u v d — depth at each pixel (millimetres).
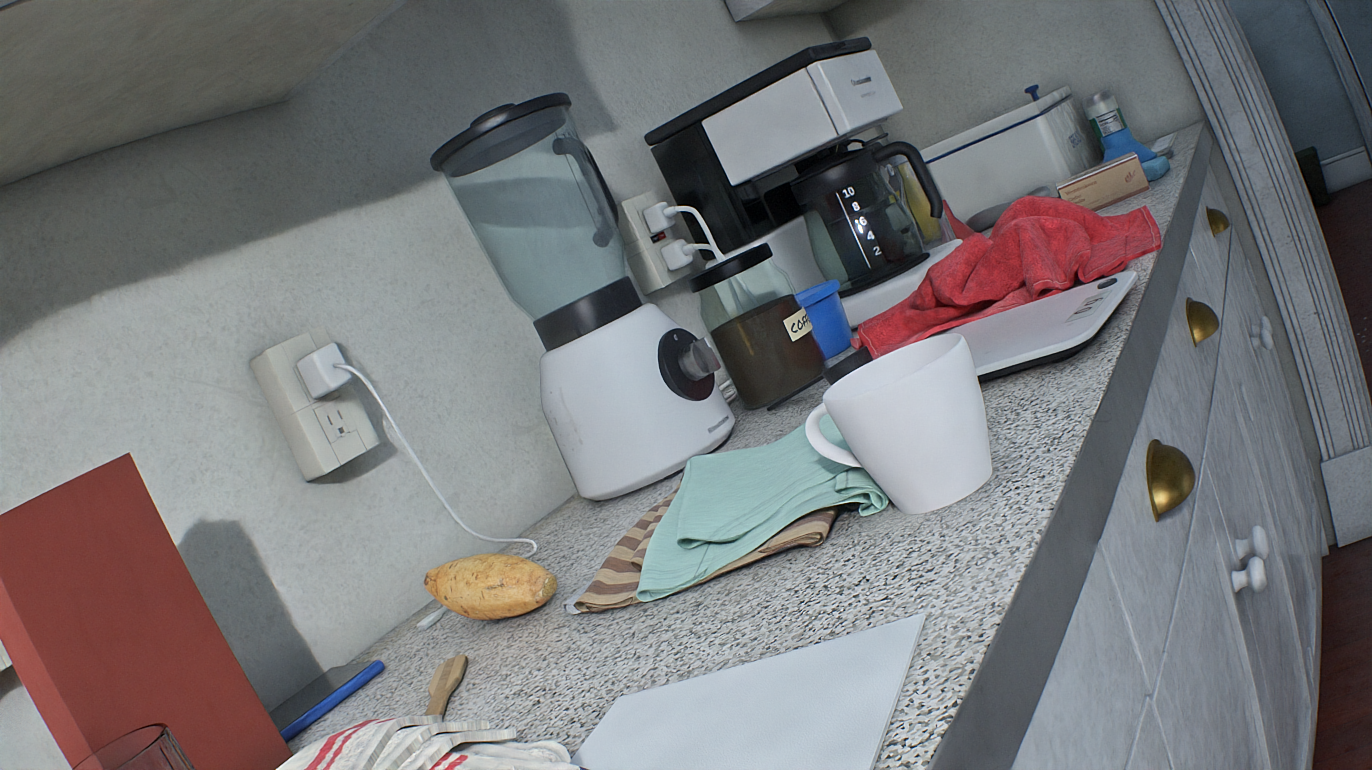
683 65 1620
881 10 2080
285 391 883
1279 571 1283
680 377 1015
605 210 1031
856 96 1292
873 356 1105
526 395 1160
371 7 866
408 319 1060
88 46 602
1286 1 4570
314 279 980
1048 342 759
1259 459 1291
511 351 1161
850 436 603
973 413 588
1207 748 770
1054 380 730
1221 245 1572
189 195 889
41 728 647
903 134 2155
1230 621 936
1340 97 4601
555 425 1041
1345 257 3720
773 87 1276
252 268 927
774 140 1301
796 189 1368
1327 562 1926
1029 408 697
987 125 1712
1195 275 1232
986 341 859
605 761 473
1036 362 771
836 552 612
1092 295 834
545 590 763
